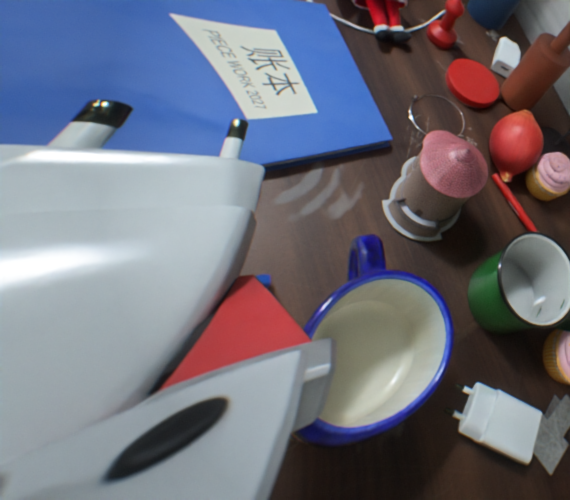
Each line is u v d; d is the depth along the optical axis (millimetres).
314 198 323
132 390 99
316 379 91
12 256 101
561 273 367
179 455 65
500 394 313
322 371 91
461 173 307
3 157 110
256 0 369
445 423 301
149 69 301
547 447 333
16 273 100
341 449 264
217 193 118
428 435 291
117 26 309
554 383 371
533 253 384
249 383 73
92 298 101
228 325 102
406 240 353
